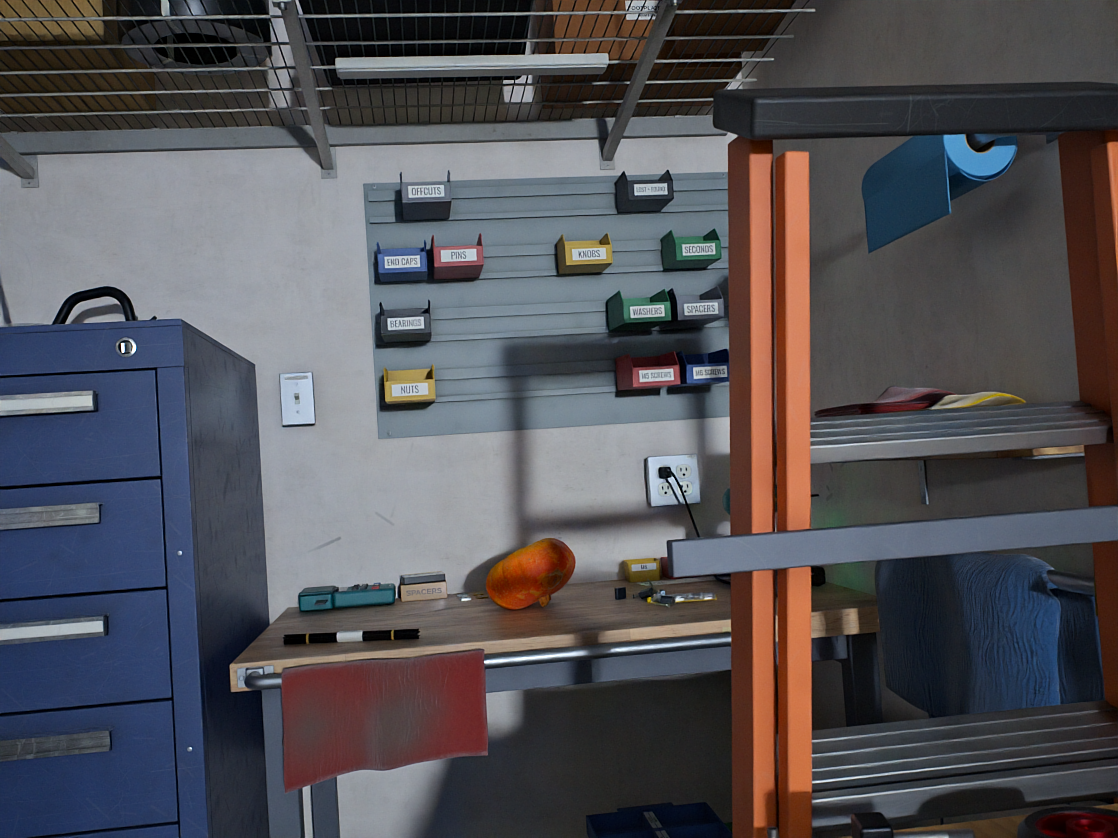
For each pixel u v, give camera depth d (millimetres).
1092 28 1258
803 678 908
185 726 1625
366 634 1789
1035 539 910
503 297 2466
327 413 2404
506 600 1996
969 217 1562
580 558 2461
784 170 897
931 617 1565
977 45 1512
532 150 2497
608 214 2501
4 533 1608
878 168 1556
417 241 2447
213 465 1834
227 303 2388
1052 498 1398
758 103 875
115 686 1617
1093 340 1015
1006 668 1331
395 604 2267
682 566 869
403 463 2420
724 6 1930
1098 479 1030
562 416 2469
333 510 2394
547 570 1965
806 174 897
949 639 1509
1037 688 1294
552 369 2463
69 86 2099
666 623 1766
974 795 939
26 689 1600
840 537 888
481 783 2404
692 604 1966
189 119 2399
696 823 2230
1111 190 936
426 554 2416
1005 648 1332
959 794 937
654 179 2528
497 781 2409
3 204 2337
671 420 2505
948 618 1510
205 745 1639
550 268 2484
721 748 2480
